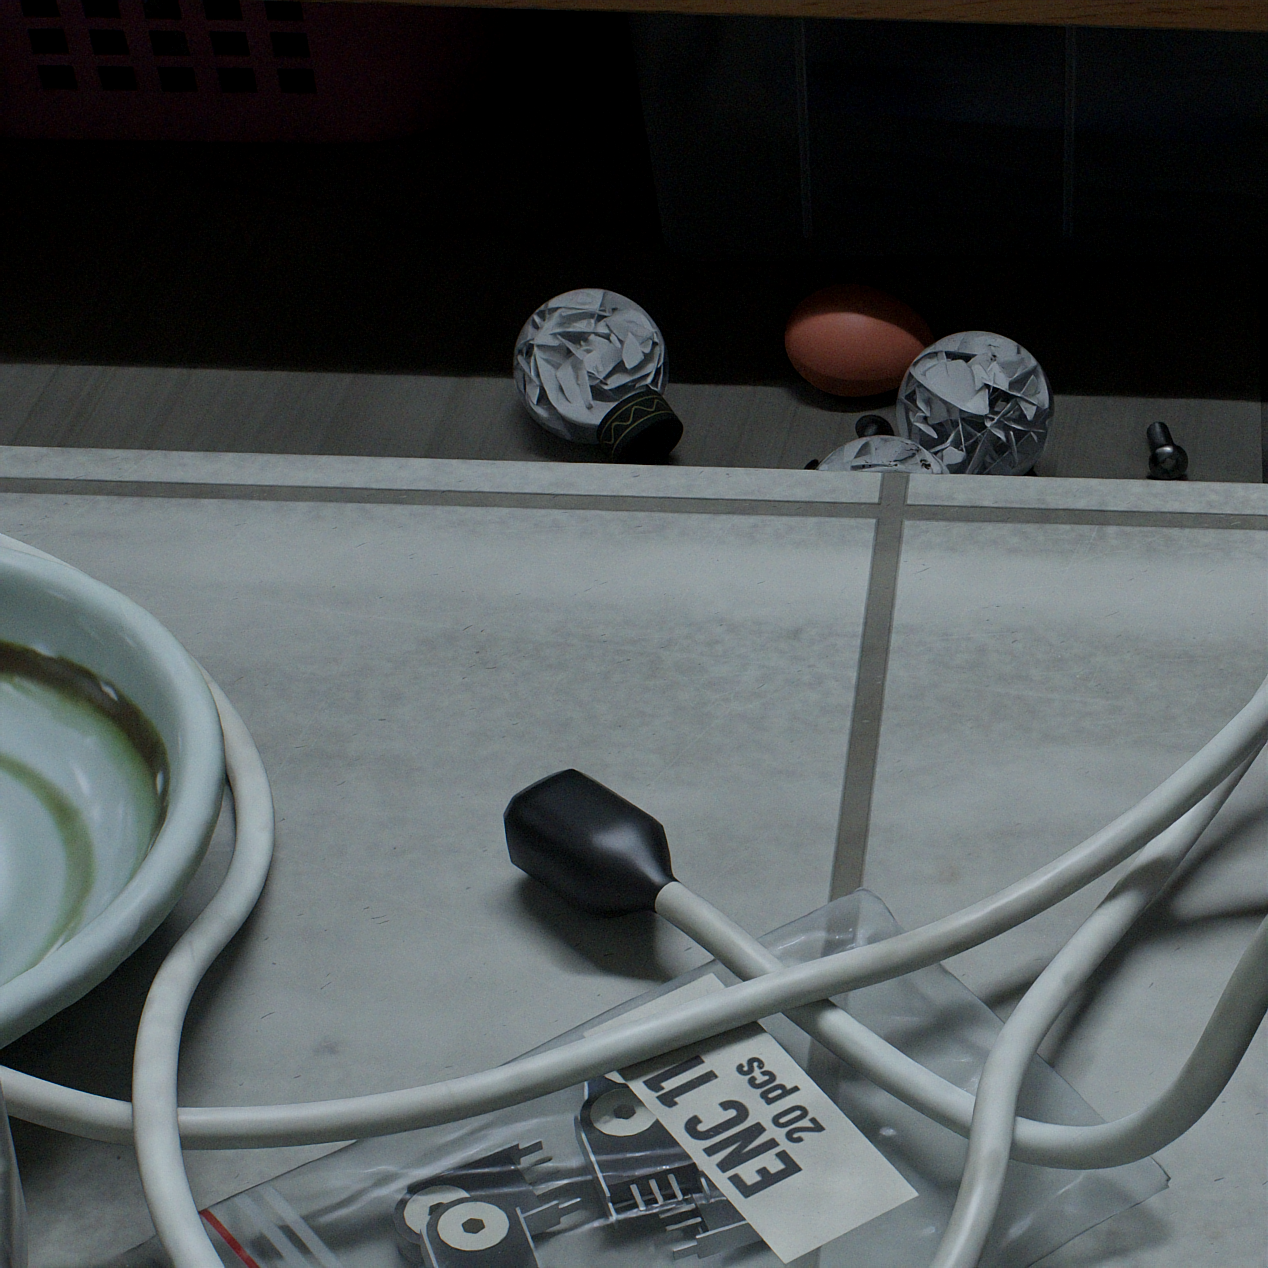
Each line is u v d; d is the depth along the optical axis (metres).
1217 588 0.464
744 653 0.451
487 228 2.037
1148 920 0.414
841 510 0.475
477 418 1.890
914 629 0.456
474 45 2.088
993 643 0.454
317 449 1.863
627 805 0.407
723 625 0.455
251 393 1.901
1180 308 1.994
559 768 0.432
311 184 2.068
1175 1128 0.340
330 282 1.988
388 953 0.406
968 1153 0.362
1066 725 0.442
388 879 0.416
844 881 0.418
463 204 2.056
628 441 1.823
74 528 0.467
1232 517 0.477
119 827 0.403
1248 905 0.417
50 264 1.993
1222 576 0.466
